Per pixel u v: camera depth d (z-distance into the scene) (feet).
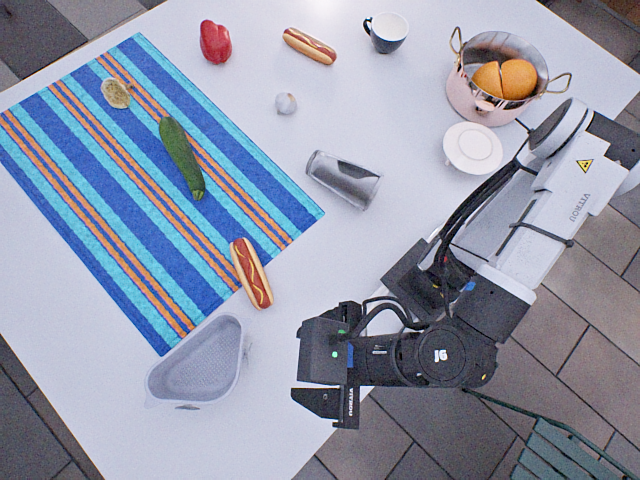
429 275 2.097
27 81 2.781
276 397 2.195
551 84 3.164
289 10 3.216
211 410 2.146
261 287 2.291
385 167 2.770
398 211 2.658
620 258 5.967
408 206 2.677
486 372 1.219
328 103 2.923
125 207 2.498
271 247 2.483
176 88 2.845
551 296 5.665
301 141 2.789
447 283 2.040
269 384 2.216
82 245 2.392
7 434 4.543
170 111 2.773
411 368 1.246
